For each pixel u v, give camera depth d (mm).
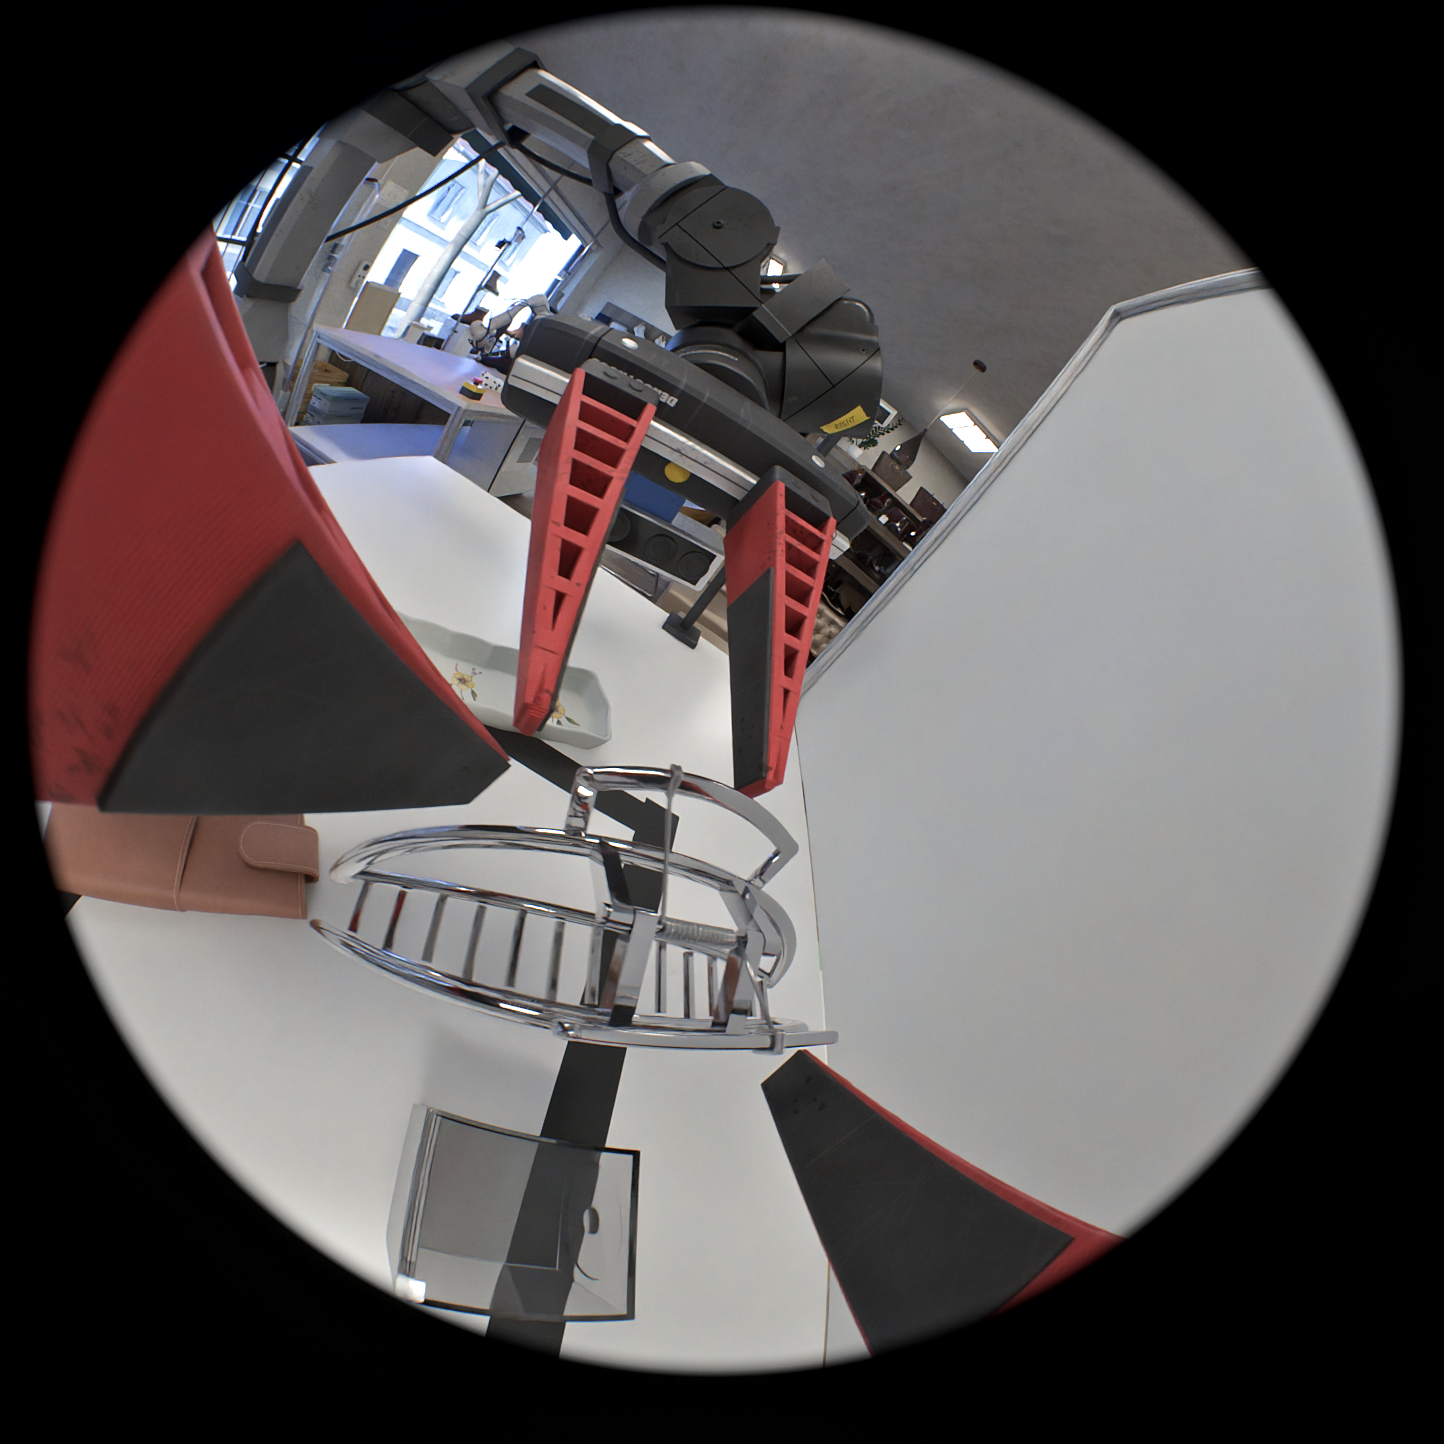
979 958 223
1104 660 257
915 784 386
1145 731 200
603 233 2830
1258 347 120
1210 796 139
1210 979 90
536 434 2404
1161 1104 70
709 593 653
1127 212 410
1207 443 197
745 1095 208
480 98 69
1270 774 107
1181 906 127
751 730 94
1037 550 390
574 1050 183
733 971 54
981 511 540
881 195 1144
